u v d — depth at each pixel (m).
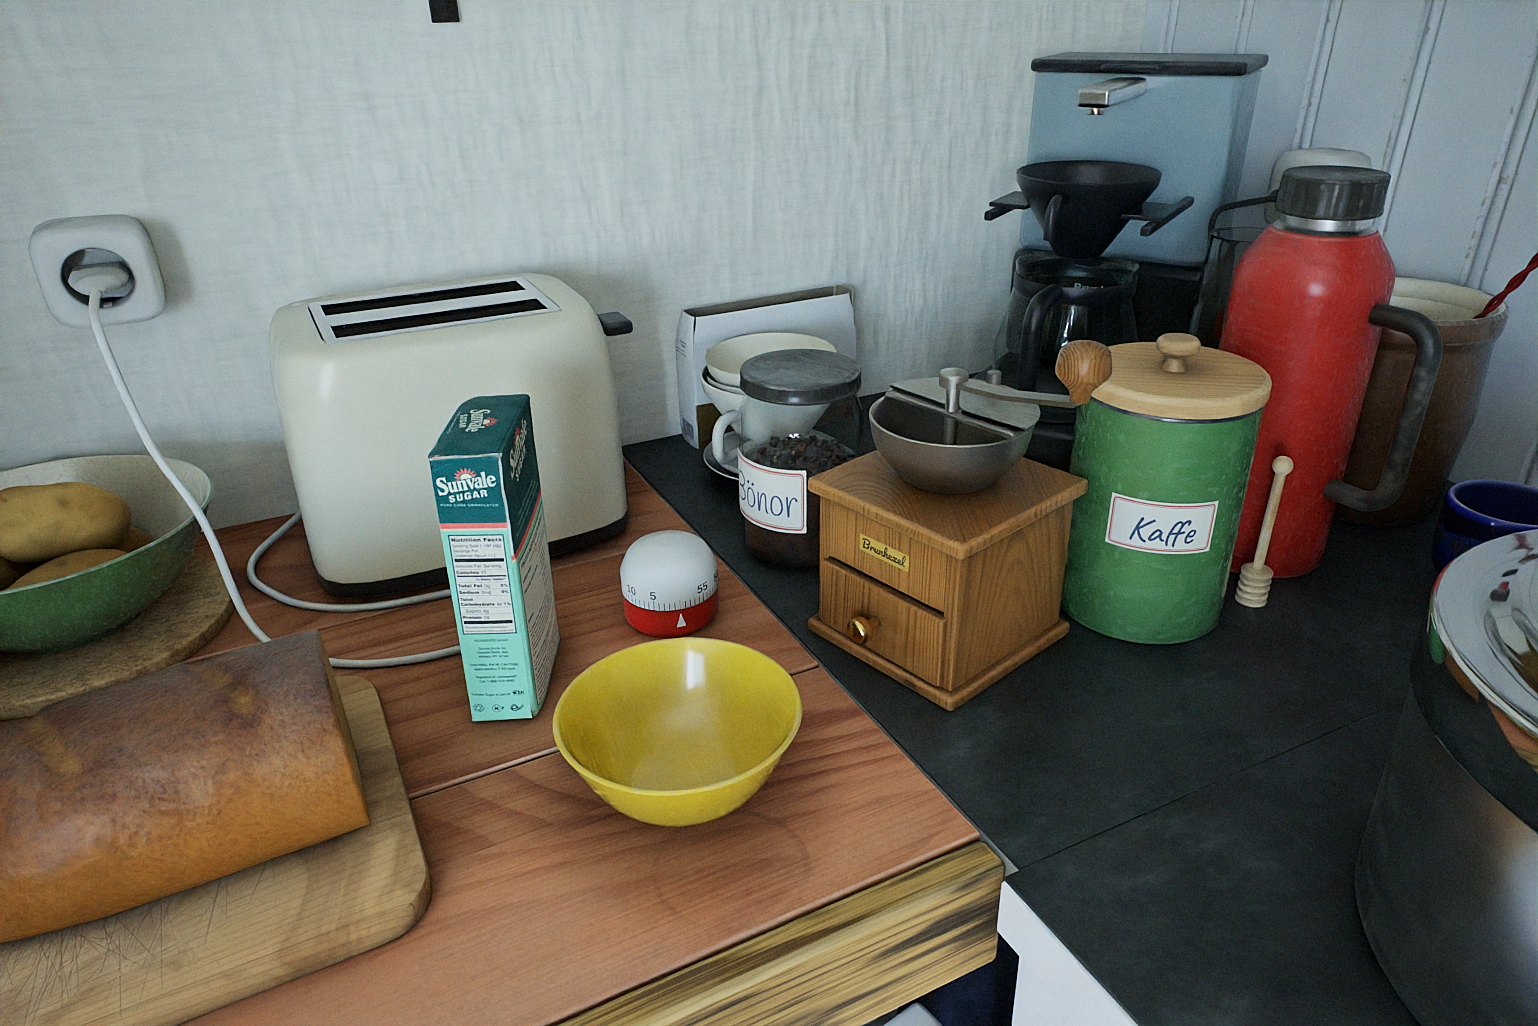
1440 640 0.415
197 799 0.469
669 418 1.008
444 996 0.461
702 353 0.941
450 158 0.826
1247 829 0.543
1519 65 0.793
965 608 0.610
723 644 0.600
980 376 1.035
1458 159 0.843
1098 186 0.838
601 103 0.863
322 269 0.816
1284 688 0.647
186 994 0.448
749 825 0.548
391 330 0.738
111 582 0.639
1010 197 0.930
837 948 0.486
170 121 0.736
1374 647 0.685
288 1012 0.456
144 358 0.785
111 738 0.472
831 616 0.686
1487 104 0.817
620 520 0.816
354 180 0.802
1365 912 0.476
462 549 0.572
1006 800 0.562
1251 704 0.633
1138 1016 0.448
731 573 0.779
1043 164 0.934
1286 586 0.753
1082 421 0.667
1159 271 0.978
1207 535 0.652
